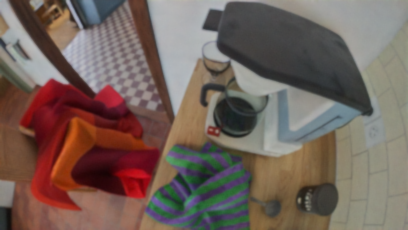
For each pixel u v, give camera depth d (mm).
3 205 611
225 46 159
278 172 417
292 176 412
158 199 365
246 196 370
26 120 650
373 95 297
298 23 195
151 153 1264
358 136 348
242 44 159
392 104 213
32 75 1337
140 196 1142
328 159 432
